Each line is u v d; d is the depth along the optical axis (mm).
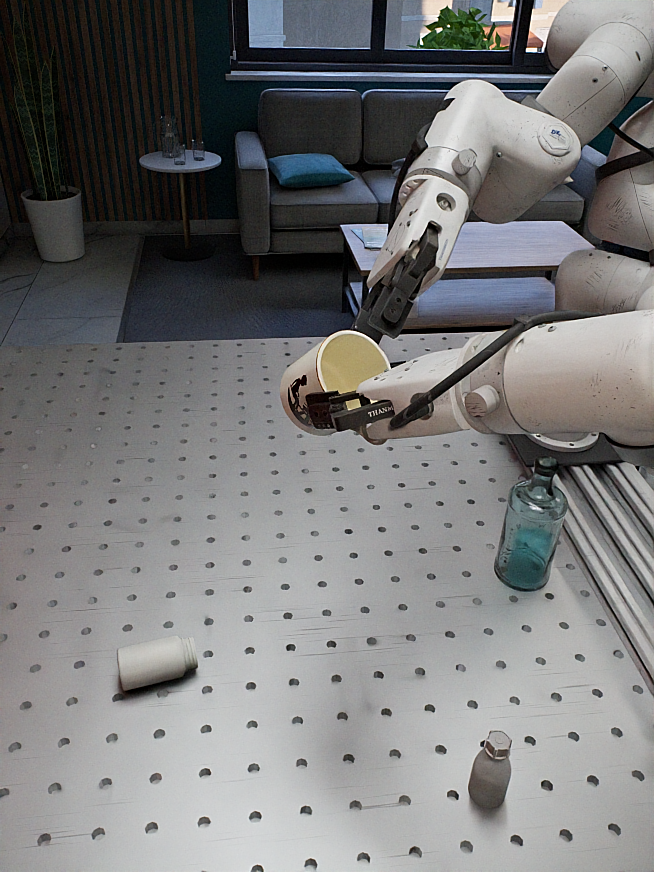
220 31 3996
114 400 1359
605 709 834
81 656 874
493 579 1001
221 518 1090
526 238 3335
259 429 1292
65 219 3961
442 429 533
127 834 702
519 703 844
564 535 1069
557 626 934
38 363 1477
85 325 3444
